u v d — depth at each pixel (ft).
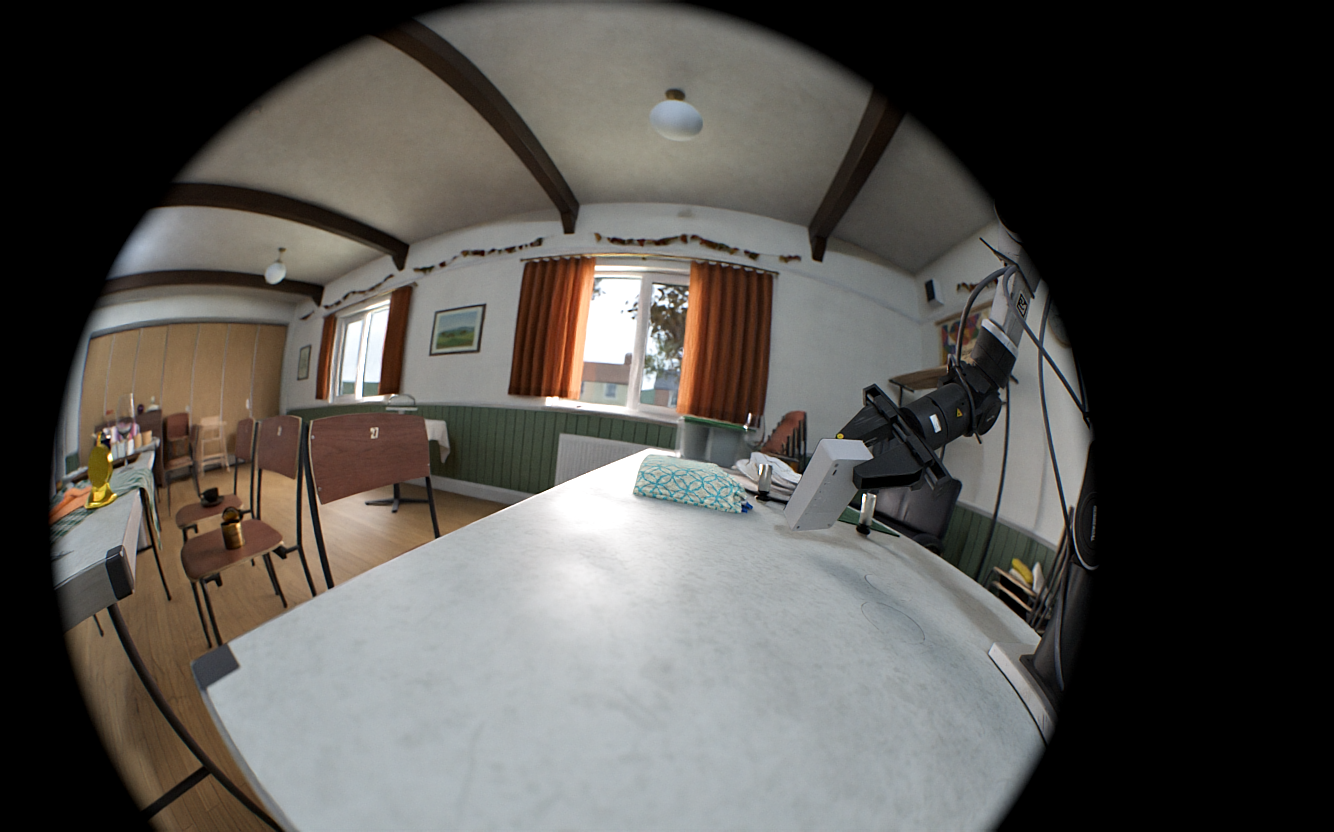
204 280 4.103
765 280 5.725
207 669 0.192
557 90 2.165
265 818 0.712
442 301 8.922
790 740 0.268
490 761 0.245
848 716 0.282
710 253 6.150
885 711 0.268
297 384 12.804
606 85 1.960
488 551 0.716
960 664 0.294
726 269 6.037
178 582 2.566
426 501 8.901
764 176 3.647
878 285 4.595
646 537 0.938
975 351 0.363
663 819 0.195
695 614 0.551
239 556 1.874
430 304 9.088
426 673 0.342
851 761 0.211
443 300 8.902
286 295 10.182
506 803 0.204
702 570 0.746
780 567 0.808
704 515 1.290
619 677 0.386
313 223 4.747
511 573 0.631
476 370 9.156
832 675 0.371
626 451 8.053
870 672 0.360
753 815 0.184
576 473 8.618
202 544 1.803
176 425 6.514
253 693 0.209
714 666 0.413
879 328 5.047
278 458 2.496
